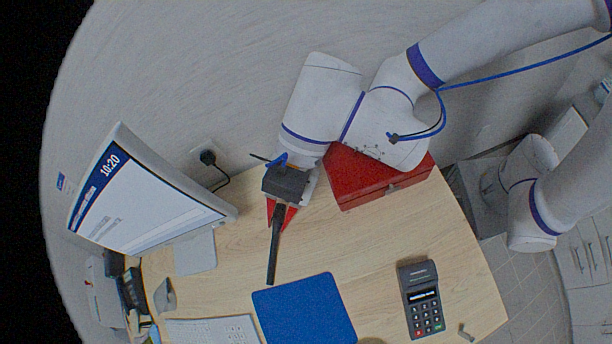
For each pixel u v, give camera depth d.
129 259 0.413
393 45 0.393
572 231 0.701
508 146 1.421
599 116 0.129
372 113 0.292
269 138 0.513
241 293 0.404
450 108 0.699
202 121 0.360
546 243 0.323
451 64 0.268
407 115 0.317
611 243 0.379
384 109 0.299
